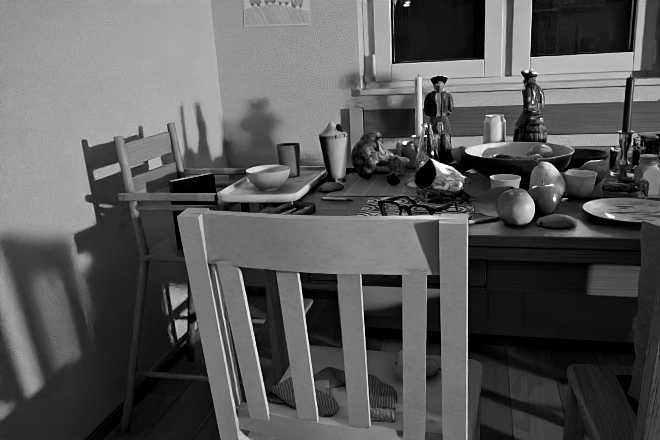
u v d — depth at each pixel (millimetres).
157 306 2164
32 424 1562
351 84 2507
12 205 1485
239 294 859
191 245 848
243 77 2612
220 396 948
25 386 1536
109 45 1862
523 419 1827
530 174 1503
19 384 1516
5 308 1467
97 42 1804
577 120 2310
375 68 2539
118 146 1649
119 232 1928
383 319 2336
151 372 1795
